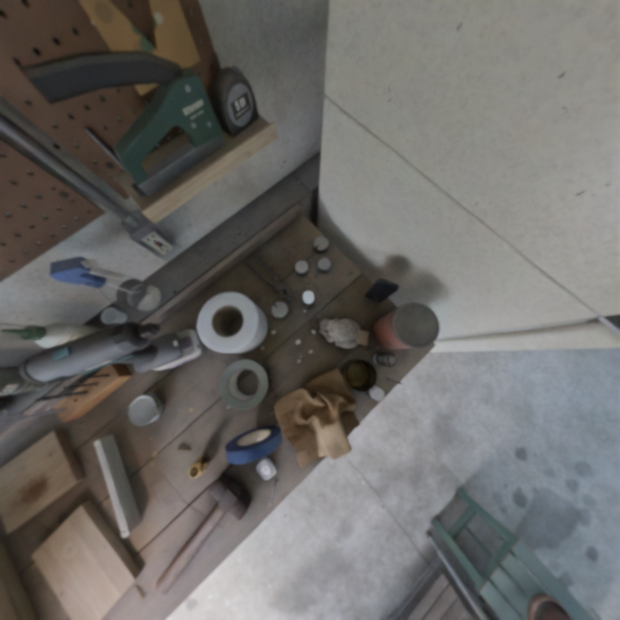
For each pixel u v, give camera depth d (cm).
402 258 50.7
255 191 60.3
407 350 55.7
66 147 28.5
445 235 37.4
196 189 34.4
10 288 37.9
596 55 16.4
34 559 44.8
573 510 122.9
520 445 130.6
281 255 62.1
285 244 62.9
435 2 20.7
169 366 52.2
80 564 44.5
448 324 54.4
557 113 19.6
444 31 21.5
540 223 26.0
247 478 49.5
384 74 28.0
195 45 29.6
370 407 52.7
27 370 31.1
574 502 123.8
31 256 34.8
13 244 32.2
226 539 46.9
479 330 47.1
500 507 123.5
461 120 25.2
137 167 29.3
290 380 54.3
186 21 27.4
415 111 28.2
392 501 124.6
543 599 80.9
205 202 51.9
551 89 19.0
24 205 31.4
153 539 47.1
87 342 31.8
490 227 30.8
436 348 68.0
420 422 134.0
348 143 40.1
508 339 42.4
